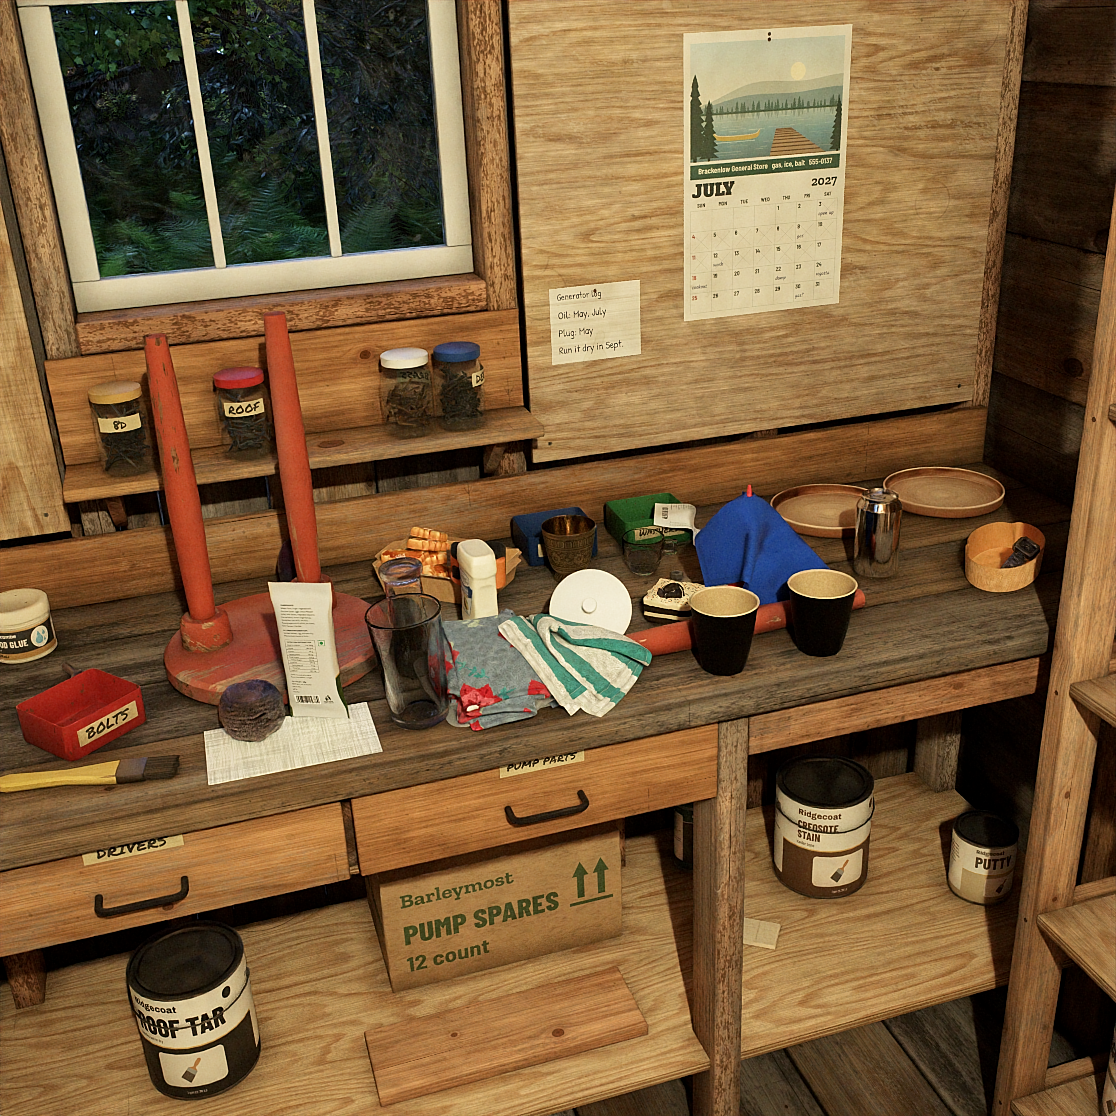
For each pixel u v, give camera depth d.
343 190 9.249
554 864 2.046
